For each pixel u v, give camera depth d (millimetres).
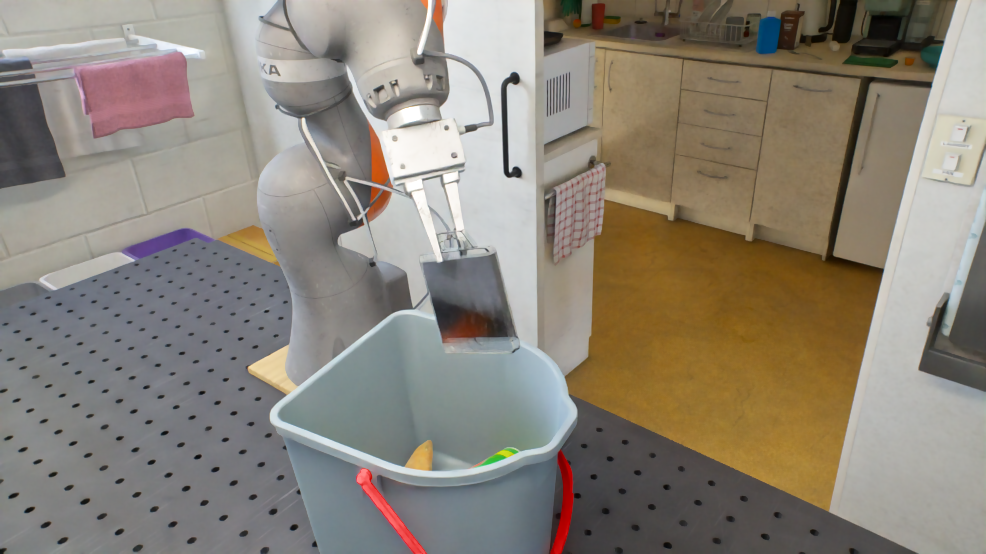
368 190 1267
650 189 3812
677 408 2476
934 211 1351
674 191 3725
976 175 1291
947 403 1470
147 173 2498
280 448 1255
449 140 803
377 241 2418
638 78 3618
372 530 923
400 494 857
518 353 1053
